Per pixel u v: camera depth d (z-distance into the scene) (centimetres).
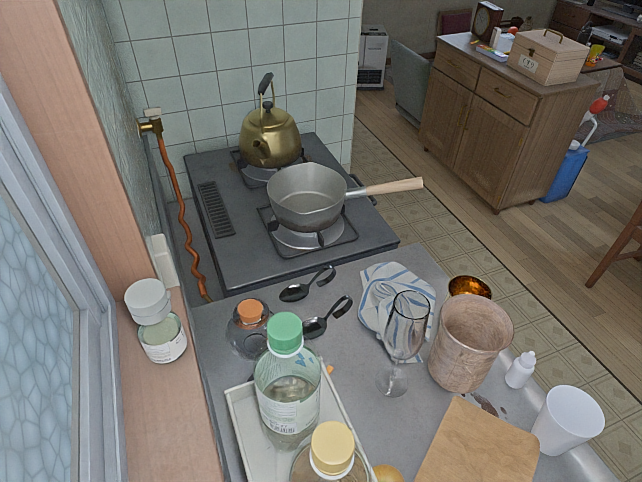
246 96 125.3
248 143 112.0
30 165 34.3
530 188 225.8
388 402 70.8
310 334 80.1
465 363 65.7
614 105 315.1
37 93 33.4
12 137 32.5
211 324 81.7
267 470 47.3
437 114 252.6
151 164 109.4
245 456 45.8
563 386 62.4
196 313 83.5
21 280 31.4
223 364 75.4
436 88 247.4
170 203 137.7
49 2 30.1
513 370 70.7
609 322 182.5
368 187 94.9
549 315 184.6
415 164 271.2
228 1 107.3
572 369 165.5
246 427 50.7
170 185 134.5
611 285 198.1
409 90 279.0
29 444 26.1
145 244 48.0
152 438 38.7
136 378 43.0
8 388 25.4
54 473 28.4
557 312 185.9
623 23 368.9
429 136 265.7
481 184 232.0
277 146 111.2
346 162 156.5
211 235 100.3
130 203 44.1
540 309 187.0
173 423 39.8
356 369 75.2
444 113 246.3
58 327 36.4
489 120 214.4
